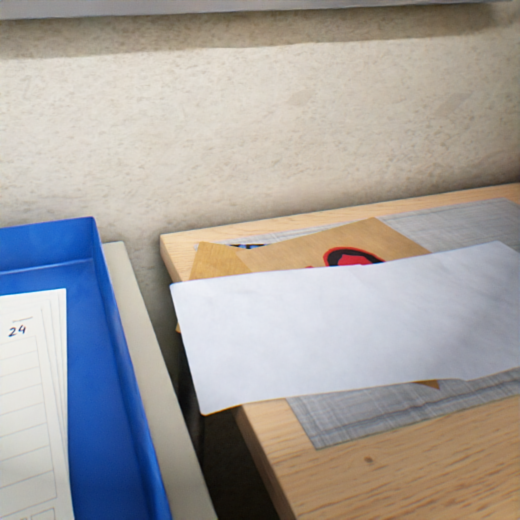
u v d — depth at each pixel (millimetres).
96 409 371
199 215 636
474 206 674
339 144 668
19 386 387
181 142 609
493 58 704
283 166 653
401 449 341
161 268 638
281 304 479
